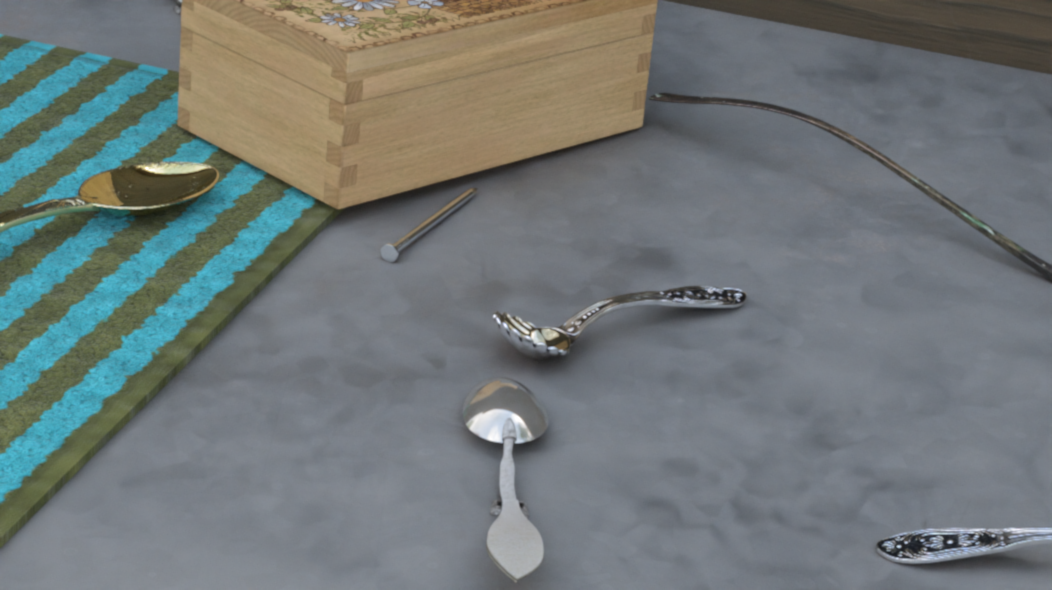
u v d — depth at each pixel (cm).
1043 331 85.0
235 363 78.5
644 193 92.7
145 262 83.5
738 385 79.8
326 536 69.9
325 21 87.6
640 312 83.9
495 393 75.3
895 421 78.5
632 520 72.0
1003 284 88.1
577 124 95.1
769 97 102.3
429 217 88.4
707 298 84.2
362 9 89.2
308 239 86.5
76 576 67.2
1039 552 72.2
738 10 111.6
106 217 86.4
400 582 68.2
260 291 83.1
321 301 82.8
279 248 85.3
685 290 84.3
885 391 80.3
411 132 88.7
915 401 79.8
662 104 100.7
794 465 75.6
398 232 88.0
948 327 84.7
